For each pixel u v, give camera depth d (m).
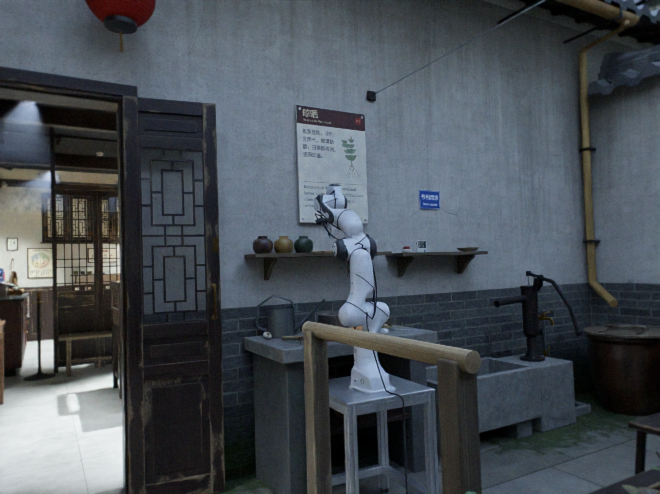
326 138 3.173
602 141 4.362
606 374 3.781
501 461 2.954
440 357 0.906
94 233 6.292
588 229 4.374
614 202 4.277
